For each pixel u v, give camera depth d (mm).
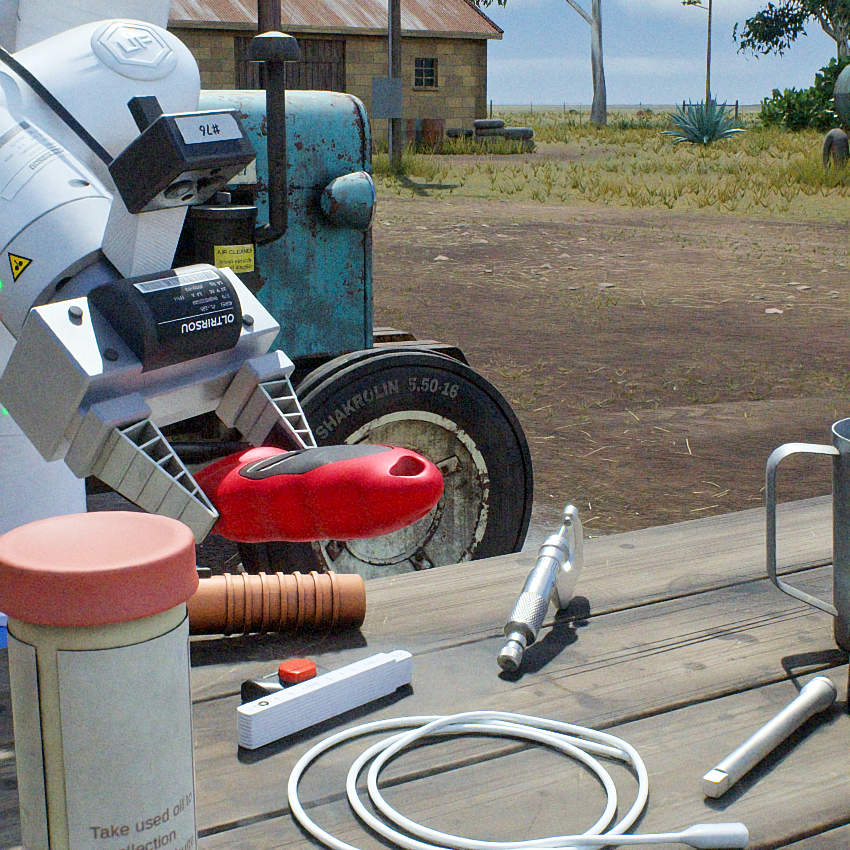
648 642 938
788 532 1181
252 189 3138
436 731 796
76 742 398
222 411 625
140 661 398
